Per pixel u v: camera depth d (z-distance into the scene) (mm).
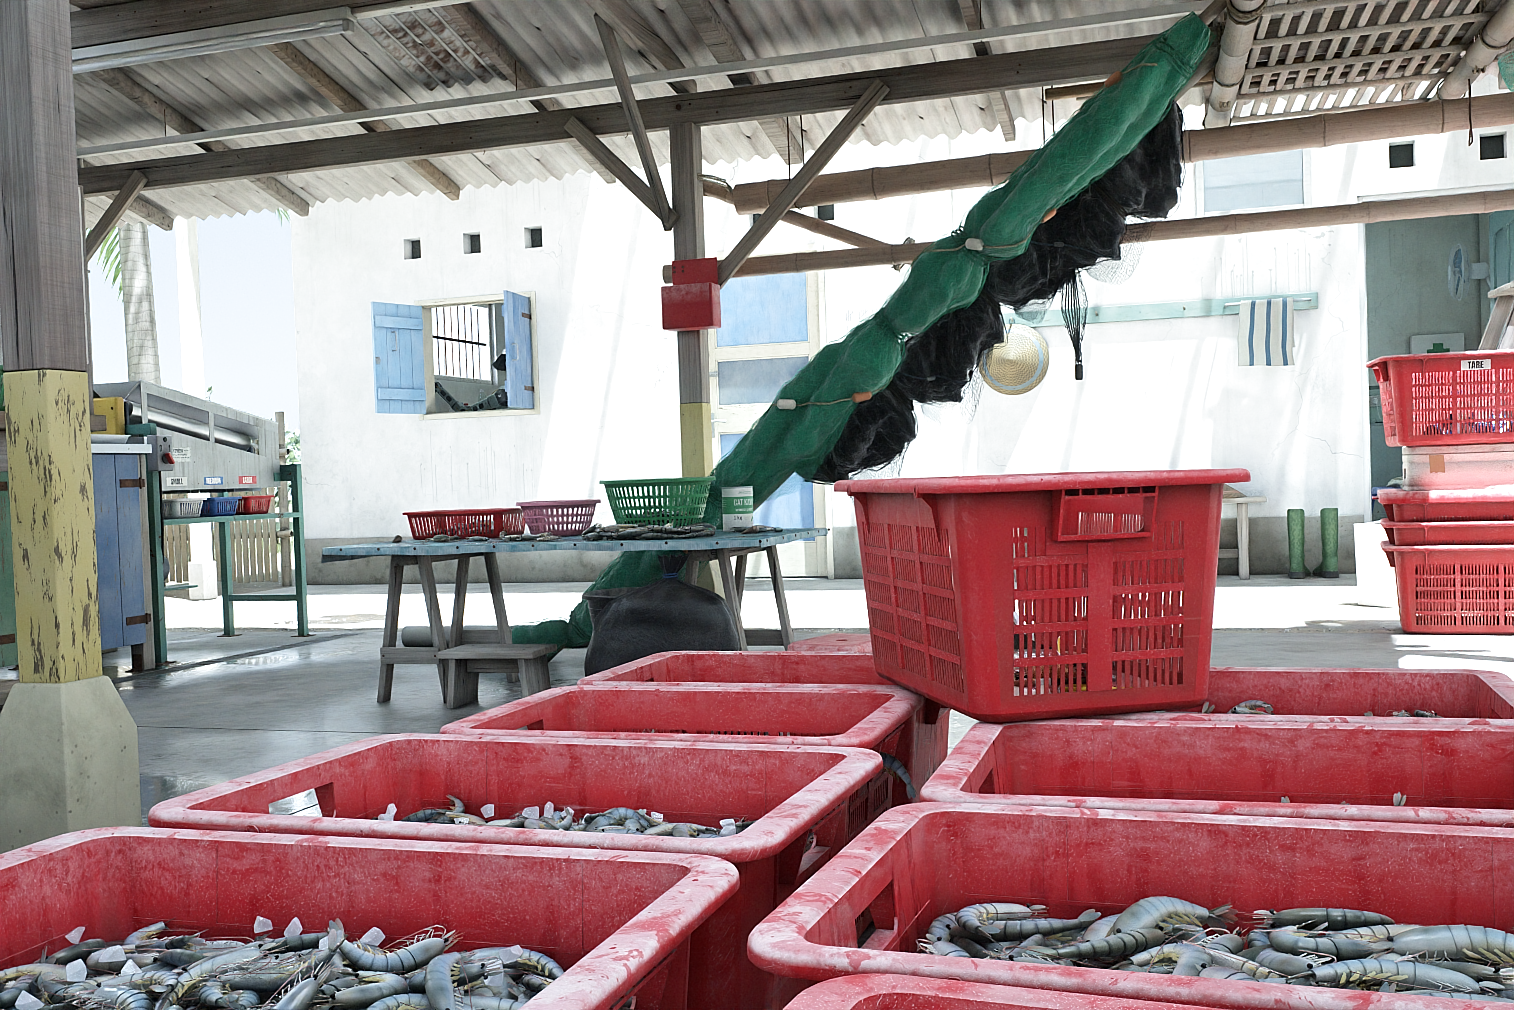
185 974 1157
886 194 5098
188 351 8876
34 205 2290
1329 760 1782
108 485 5268
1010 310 8442
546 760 1872
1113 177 4413
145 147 5557
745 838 1329
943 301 4297
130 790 2398
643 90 5344
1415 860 1280
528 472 9469
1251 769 1808
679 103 5140
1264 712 2226
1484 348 6297
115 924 1437
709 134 5619
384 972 1169
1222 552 7915
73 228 2358
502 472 9529
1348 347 7874
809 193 5162
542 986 1186
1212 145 4721
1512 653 4606
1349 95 7824
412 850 1345
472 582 9618
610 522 9298
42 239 2296
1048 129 8334
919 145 8573
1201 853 1343
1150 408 8214
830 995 923
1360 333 7894
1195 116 8077
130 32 4719
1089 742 1866
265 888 1392
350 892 1364
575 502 4482
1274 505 8024
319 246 9906
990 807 1418
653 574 4888
